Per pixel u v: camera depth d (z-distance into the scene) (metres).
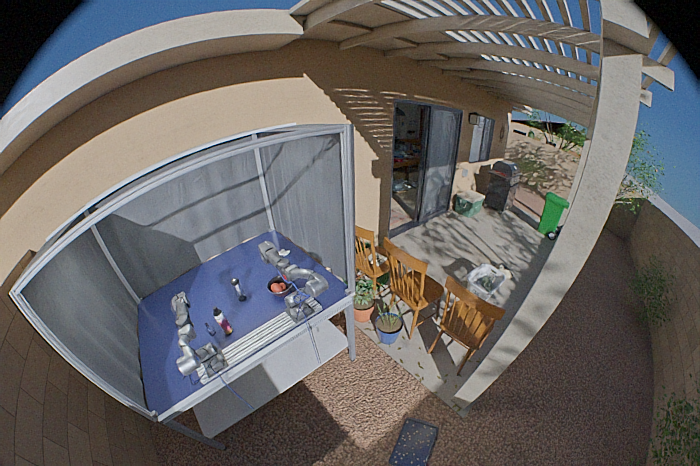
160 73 0.679
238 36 0.655
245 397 1.555
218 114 1.192
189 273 1.662
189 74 0.833
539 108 2.704
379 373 1.979
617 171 0.350
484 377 1.319
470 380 1.443
